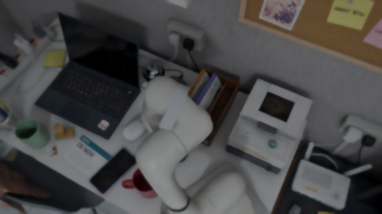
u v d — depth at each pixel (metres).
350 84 0.906
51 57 1.245
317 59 0.888
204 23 0.996
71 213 1.094
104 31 1.027
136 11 1.123
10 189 0.975
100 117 1.107
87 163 1.045
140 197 0.991
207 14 0.955
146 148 0.595
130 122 1.083
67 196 1.271
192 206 0.663
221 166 1.019
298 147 1.385
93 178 1.010
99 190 0.991
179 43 1.059
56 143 1.084
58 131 1.033
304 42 0.835
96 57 1.137
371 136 0.993
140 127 1.064
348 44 0.778
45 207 0.989
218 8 0.910
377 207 1.065
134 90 1.157
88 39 1.090
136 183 0.974
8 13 1.716
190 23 1.031
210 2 0.906
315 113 1.109
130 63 1.075
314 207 1.152
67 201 1.241
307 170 1.183
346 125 1.016
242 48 1.008
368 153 1.157
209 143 1.033
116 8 1.170
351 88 0.918
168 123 0.608
